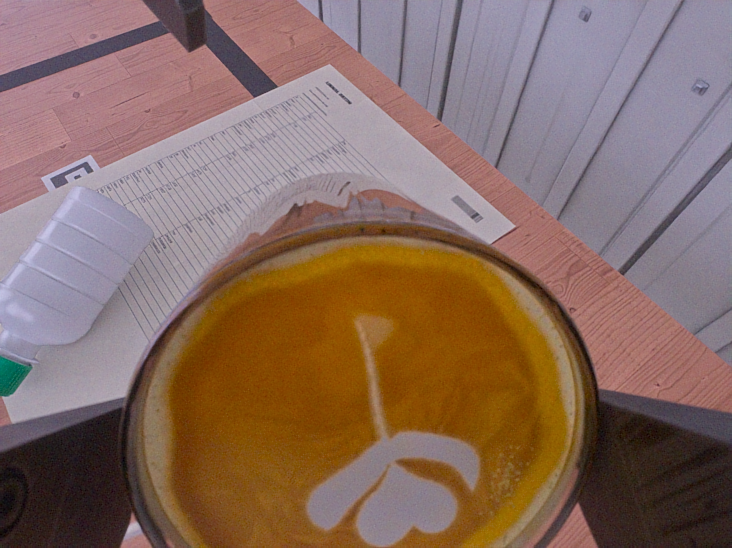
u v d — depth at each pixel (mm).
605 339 378
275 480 84
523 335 80
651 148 603
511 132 798
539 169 786
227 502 84
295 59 560
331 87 533
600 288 402
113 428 84
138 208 442
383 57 1007
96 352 369
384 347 78
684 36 509
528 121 754
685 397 354
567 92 666
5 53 562
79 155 477
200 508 84
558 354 82
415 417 83
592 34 594
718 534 56
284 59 560
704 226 595
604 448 82
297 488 85
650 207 638
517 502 91
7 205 444
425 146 487
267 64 555
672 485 64
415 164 473
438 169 470
